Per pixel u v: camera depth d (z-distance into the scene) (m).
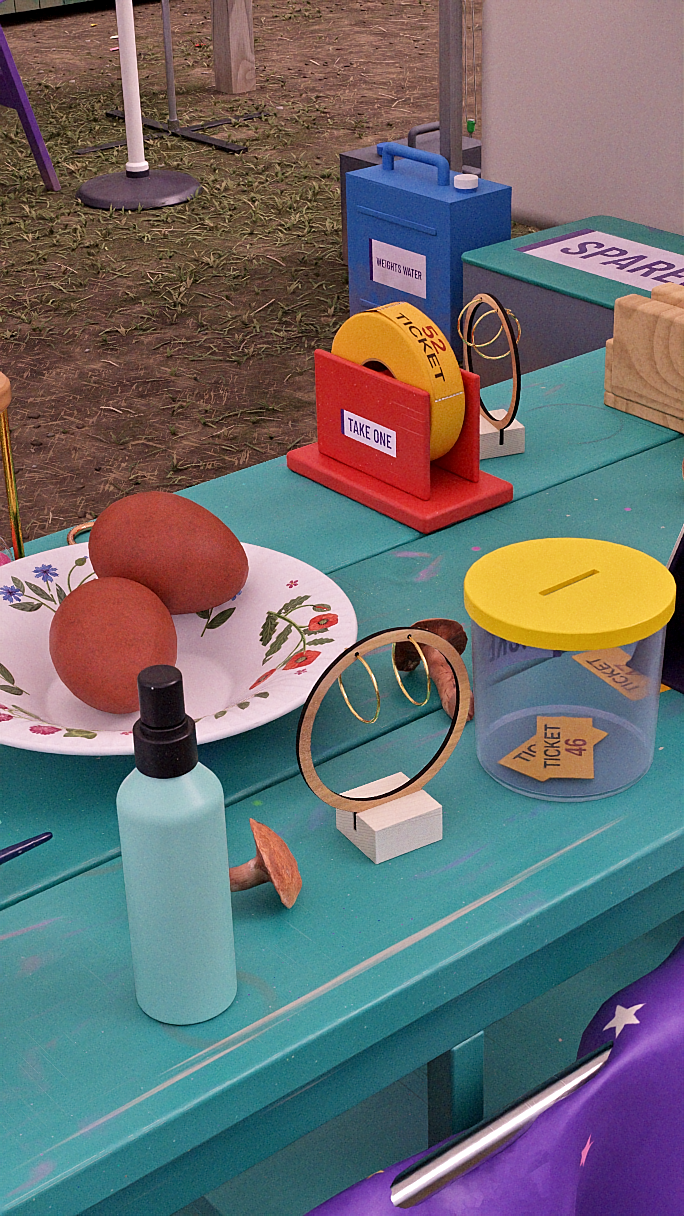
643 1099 0.771
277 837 0.748
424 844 0.785
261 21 6.473
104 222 4.291
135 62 4.362
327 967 0.716
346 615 0.883
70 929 0.742
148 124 5.104
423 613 0.971
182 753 0.645
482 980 0.736
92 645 0.841
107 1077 0.665
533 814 0.804
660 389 1.173
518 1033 1.188
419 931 0.734
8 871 0.778
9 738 0.793
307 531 1.063
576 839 0.787
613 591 0.796
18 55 6.066
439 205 3.293
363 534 1.058
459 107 3.752
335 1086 0.765
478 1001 0.808
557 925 0.756
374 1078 0.780
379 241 3.455
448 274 3.333
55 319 3.701
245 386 3.341
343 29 6.300
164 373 3.412
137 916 0.671
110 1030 0.687
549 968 0.834
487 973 0.737
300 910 0.749
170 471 3.011
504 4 3.593
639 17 3.345
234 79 5.449
